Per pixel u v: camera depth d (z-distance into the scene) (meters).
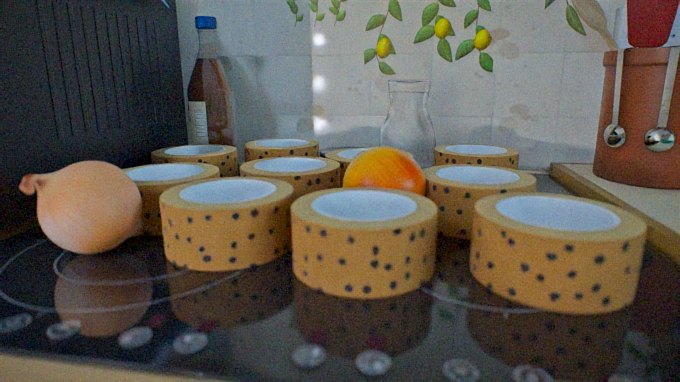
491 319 0.260
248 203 0.329
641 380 0.206
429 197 0.410
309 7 0.708
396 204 0.355
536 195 0.348
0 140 0.390
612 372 0.212
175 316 0.264
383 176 0.381
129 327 0.252
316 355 0.224
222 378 0.211
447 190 0.390
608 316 0.262
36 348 0.232
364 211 0.369
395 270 0.285
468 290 0.296
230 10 0.731
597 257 0.255
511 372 0.213
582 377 0.208
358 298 0.286
